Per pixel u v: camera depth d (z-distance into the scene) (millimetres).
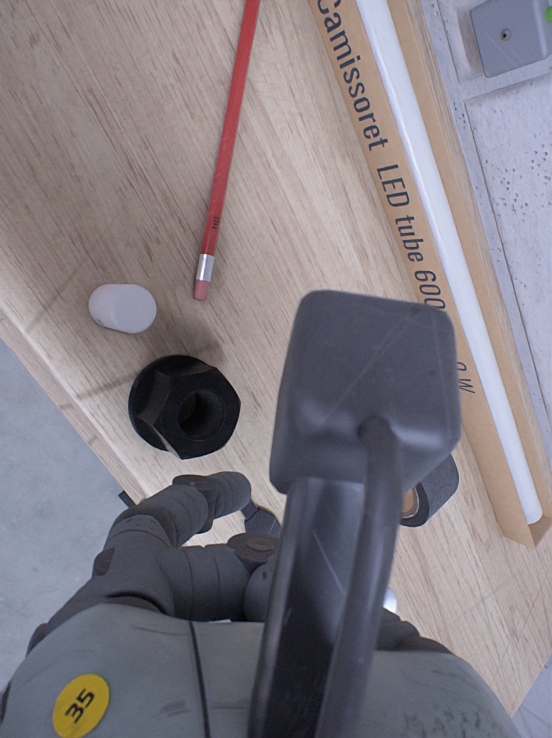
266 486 315
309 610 62
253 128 275
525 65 301
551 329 418
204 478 187
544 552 532
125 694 74
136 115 240
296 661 62
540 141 334
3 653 1114
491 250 417
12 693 81
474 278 366
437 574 430
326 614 62
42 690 77
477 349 372
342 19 275
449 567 438
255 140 277
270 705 63
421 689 82
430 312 56
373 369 51
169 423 237
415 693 81
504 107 337
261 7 268
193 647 82
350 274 329
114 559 119
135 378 258
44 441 1100
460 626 461
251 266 287
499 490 439
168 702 71
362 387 50
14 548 1096
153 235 253
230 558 128
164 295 261
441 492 288
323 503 61
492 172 371
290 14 278
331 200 312
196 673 75
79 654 80
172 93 248
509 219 384
